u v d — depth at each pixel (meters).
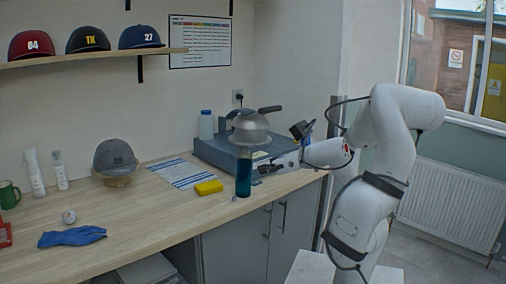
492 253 1.669
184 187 1.155
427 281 1.708
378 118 0.513
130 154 1.136
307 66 1.448
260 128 1.339
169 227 0.896
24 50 0.769
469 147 1.794
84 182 1.156
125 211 0.967
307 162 0.864
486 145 1.689
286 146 1.369
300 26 1.418
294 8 1.415
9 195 0.881
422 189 2.058
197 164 1.395
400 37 2.040
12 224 0.806
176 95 1.446
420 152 2.113
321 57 1.373
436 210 1.987
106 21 1.098
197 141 1.432
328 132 1.440
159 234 0.857
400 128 0.486
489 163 1.689
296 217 1.404
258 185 1.201
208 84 1.561
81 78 1.098
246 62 1.699
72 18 0.995
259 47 1.663
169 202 1.046
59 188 1.069
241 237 1.152
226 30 1.531
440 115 0.506
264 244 1.279
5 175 0.957
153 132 1.412
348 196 0.523
